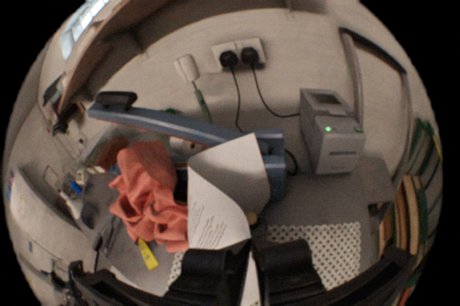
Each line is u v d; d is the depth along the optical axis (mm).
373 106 275
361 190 220
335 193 246
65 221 928
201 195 170
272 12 176
